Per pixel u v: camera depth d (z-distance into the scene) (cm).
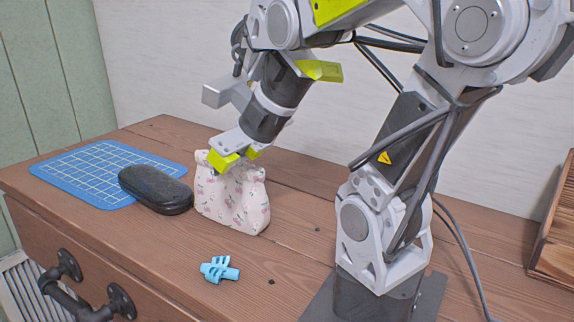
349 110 70.9
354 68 67.2
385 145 29.2
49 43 95.5
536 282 47.8
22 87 93.2
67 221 58.8
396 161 31.1
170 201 58.6
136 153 79.3
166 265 49.9
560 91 51.8
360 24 36.9
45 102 98.5
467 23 22.7
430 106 27.3
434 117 26.3
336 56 68.2
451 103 25.1
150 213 60.4
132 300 55.2
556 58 22.1
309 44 38.3
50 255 68.8
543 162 56.2
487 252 52.8
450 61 25.5
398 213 34.1
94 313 53.8
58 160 76.1
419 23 58.5
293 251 52.7
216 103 45.6
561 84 51.4
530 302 44.9
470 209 62.3
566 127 52.9
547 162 55.9
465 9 22.6
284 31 36.7
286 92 43.5
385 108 66.8
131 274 53.1
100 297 62.3
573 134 52.8
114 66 107.1
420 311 42.3
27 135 97.0
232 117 88.7
